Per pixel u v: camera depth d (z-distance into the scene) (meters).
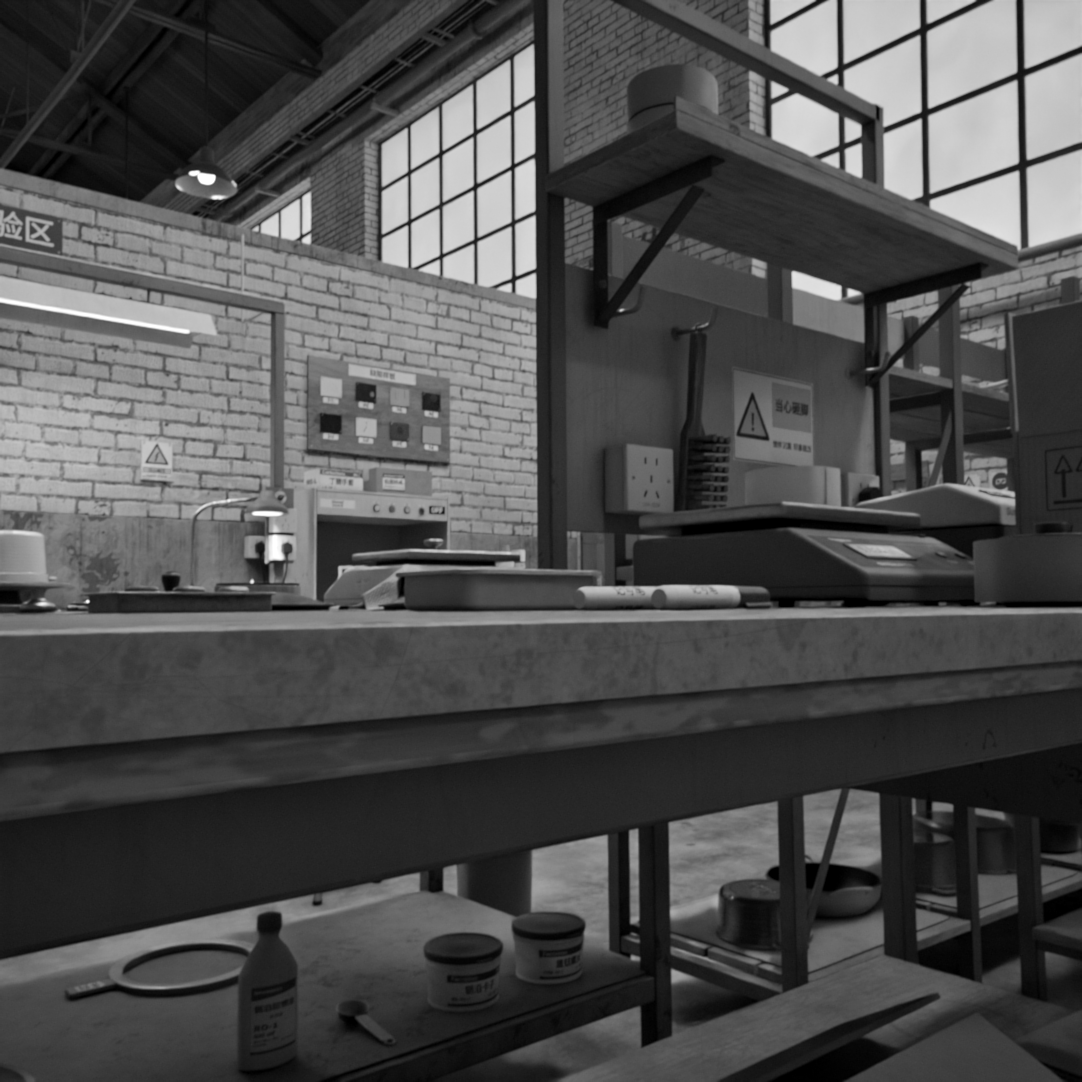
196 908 0.282
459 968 1.641
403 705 0.277
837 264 1.620
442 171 9.228
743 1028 1.443
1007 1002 1.538
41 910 0.258
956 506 1.411
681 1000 2.278
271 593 1.399
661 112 1.247
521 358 5.167
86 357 3.847
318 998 1.706
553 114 1.342
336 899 3.082
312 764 0.262
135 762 0.235
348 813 0.313
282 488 3.857
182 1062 1.477
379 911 2.184
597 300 1.371
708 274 2.604
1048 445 1.133
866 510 1.218
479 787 0.344
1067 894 3.104
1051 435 1.131
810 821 4.135
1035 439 1.144
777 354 1.636
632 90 1.279
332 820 0.309
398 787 0.324
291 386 4.364
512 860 2.387
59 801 0.225
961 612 0.472
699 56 6.697
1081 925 1.723
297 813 0.302
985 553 0.814
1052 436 1.130
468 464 4.928
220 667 0.245
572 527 1.344
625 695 0.329
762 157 1.251
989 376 3.491
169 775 0.240
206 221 4.162
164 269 4.047
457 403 4.904
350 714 0.267
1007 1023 1.462
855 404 1.766
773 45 6.463
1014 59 5.297
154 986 1.739
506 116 8.512
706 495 1.411
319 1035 1.560
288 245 4.384
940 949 2.610
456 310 4.927
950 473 2.376
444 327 4.878
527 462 5.160
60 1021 1.632
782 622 0.381
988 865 2.688
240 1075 1.433
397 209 9.807
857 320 3.013
